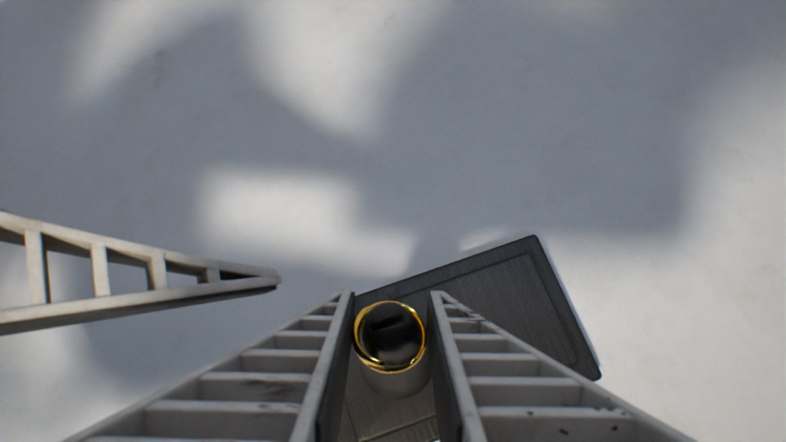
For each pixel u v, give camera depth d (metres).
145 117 0.277
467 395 0.096
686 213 0.246
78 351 0.235
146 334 0.237
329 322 0.138
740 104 0.265
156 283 0.127
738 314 0.228
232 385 0.102
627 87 0.271
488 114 0.269
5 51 0.297
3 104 0.284
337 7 0.297
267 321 0.236
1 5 0.310
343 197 0.256
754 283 0.233
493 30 0.287
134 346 0.235
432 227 0.249
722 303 0.230
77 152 0.272
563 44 0.282
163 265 0.128
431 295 0.163
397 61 0.283
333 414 0.108
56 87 0.287
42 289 0.114
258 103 0.277
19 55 0.296
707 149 0.257
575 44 0.282
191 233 0.253
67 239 0.120
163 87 0.283
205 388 0.102
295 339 0.126
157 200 0.260
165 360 0.232
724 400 0.216
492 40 0.285
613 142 0.260
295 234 0.250
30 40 0.299
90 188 0.264
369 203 0.254
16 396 0.229
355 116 0.272
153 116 0.277
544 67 0.277
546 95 0.271
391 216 0.251
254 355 0.114
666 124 0.262
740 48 0.276
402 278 0.241
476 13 0.292
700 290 0.233
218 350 0.233
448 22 0.290
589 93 0.271
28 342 0.238
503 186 0.254
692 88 0.269
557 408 0.092
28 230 0.115
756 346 0.223
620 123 0.264
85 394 0.228
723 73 0.271
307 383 0.102
